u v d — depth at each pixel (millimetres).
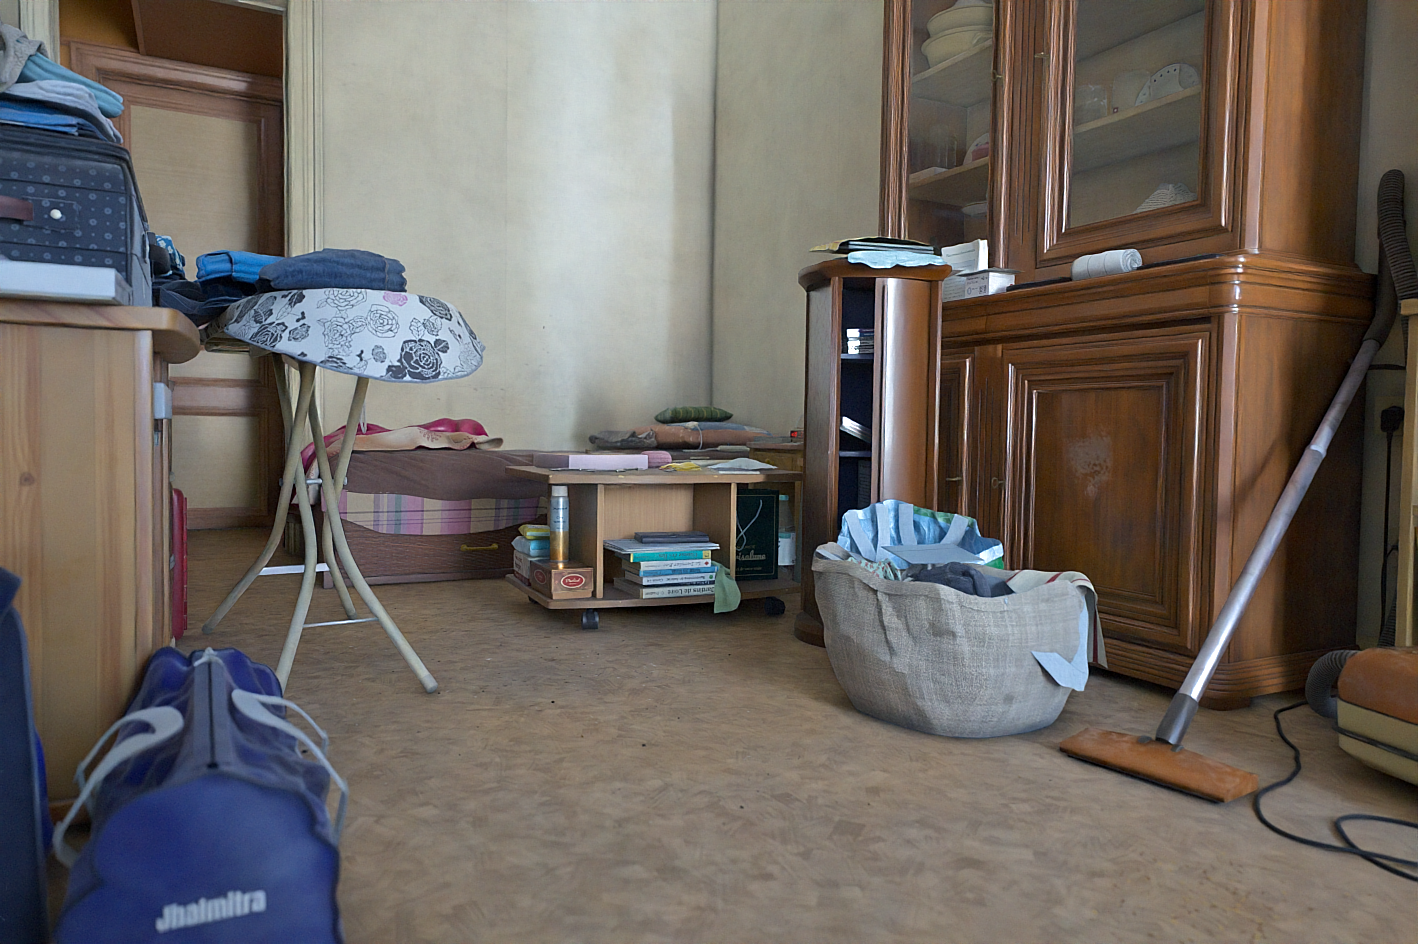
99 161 1443
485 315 4329
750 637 2528
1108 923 1082
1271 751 1684
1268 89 1982
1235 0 2011
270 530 4886
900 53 2970
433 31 4177
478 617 2740
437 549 3347
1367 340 2016
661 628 2625
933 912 1098
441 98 4203
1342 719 1566
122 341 1281
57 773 1268
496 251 4341
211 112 4786
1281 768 1599
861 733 1739
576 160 4499
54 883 1143
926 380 2420
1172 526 2023
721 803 1404
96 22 4502
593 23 4511
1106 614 2166
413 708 1853
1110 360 2152
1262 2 1972
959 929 1062
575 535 2737
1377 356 2124
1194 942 1046
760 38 4435
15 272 1169
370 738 1674
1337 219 2113
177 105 4716
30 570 1245
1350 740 1550
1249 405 1943
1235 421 1922
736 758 1597
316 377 3999
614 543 2694
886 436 2371
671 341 4764
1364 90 2148
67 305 1237
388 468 3259
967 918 1086
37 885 911
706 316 4849
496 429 4373
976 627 1654
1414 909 1132
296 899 885
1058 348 2285
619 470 2633
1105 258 2171
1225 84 2022
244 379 4907
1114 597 2158
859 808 1394
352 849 1238
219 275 1931
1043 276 2466
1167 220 2154
